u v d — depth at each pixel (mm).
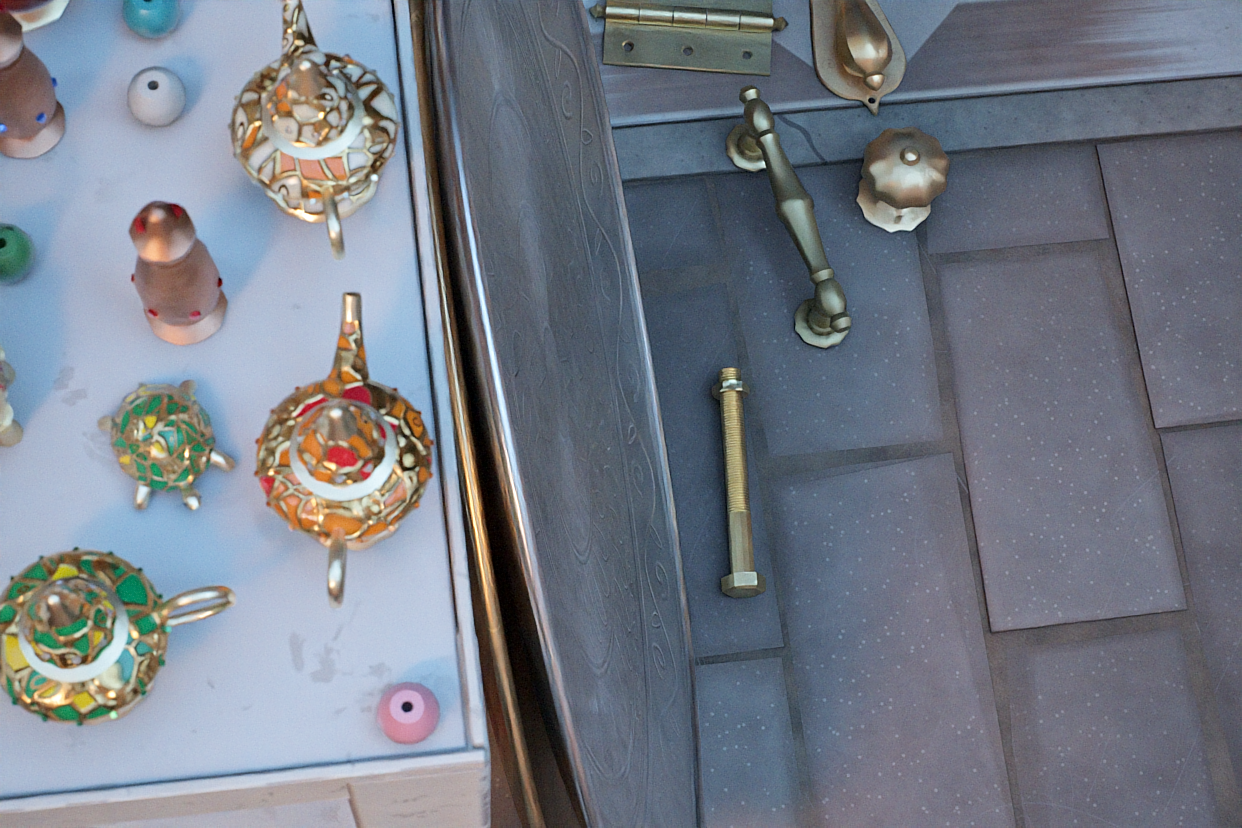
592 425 1090
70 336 550
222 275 557
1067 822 1196
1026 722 1214
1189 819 1201
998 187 1307
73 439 542
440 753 525
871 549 1236
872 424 1260
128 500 538
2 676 499
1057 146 1321
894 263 1289
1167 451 1265
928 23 1336
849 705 1210
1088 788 1203
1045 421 1265
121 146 566
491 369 738
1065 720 1214
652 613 1173
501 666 781
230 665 527
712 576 1227
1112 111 1325
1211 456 1262
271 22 579
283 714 524
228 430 545
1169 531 1251
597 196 1199
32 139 562
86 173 563
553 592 891
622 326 1218
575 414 1038
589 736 920
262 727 523
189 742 521
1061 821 1196
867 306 1280
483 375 747
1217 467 1260
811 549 1235
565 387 1020
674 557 1223
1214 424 1273
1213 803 1205
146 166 565
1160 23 1345
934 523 1244
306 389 522
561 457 973
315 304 556
